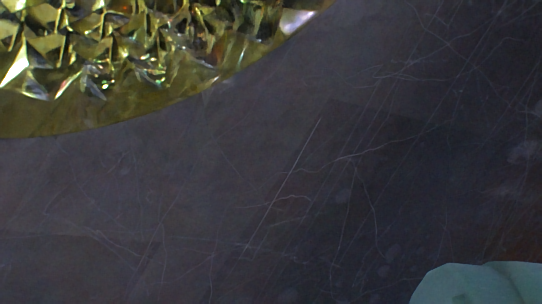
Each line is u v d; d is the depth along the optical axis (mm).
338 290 402
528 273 81
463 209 422
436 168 395
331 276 394
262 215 350
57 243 303
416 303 93
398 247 410
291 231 364
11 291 303
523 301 79
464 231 432
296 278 382
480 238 443
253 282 368
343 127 349
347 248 390
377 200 384
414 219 405
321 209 367
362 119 352
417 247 418
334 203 370
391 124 363
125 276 327
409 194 394
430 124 376
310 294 393
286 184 348
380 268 411
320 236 376
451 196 412
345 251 390
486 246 450
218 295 360
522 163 429
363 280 409
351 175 366
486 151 408
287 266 374
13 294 304
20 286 304
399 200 392
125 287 330
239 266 358
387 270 415
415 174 389
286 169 344
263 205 347
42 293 310
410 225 406
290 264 375
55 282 311
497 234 450
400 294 431
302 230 368
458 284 82
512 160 423
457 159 399
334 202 369
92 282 320
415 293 93
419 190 396
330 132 346
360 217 384
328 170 357
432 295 88
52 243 301
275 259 368
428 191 400
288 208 356
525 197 446
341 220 378
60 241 303
